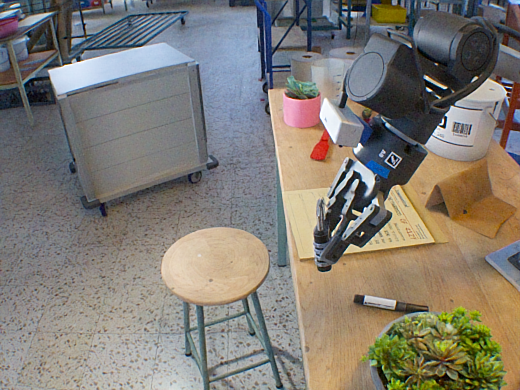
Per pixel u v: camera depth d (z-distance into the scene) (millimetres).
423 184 1066
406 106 410
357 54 3463
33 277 2105
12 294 2003
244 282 1207
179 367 1658
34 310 1916
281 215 1926
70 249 2284
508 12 2476
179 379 1611
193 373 1633
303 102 1301
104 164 2371
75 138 2183
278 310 1886
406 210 970
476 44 389
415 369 527
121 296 1990
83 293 2009
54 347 1738
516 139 3082
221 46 5409
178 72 2294
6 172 3041
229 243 1345
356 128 417
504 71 436
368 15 4616
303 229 935
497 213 946
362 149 462
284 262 2096
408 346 575
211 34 5985
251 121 3485
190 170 2644
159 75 2248
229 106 3762
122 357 1701
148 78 2226
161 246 2279
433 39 411
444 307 738
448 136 1124
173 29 6432
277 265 2122
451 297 756
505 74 442
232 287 1193
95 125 2231
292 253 887
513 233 887
